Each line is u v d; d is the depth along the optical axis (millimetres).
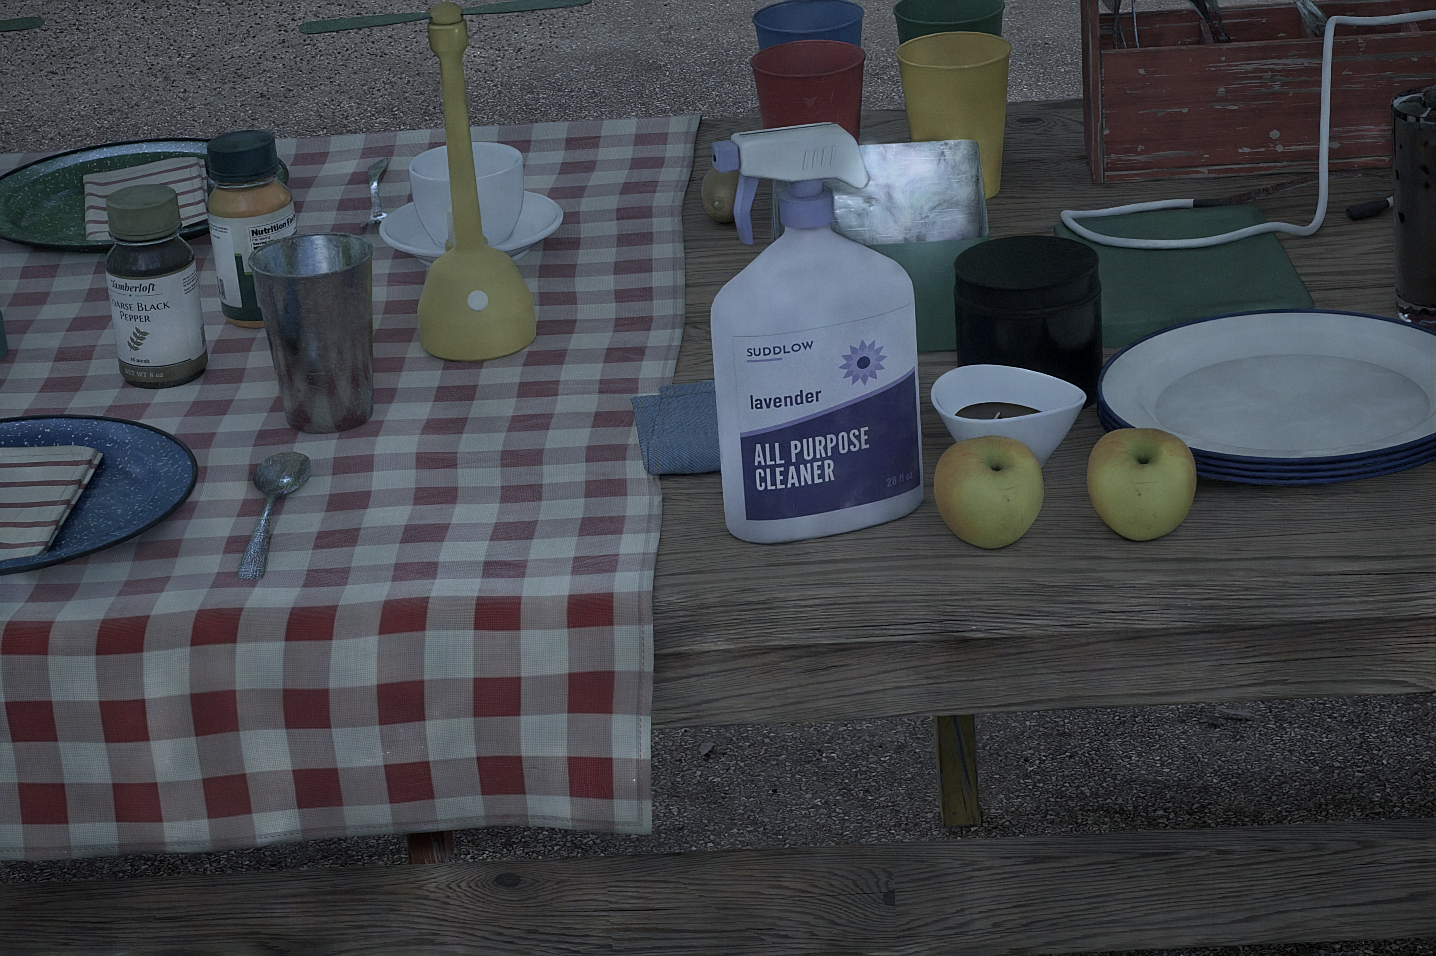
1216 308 2663
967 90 2901
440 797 2380
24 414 2682
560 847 3572
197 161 3125
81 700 2357
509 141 3164
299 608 2348
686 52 5847
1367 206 2854
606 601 2330
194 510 2506
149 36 6124
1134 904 2933
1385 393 2504
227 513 2498
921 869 2926
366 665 2337
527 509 2470
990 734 3721
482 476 2525
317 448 2588
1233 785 3593
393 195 3061
